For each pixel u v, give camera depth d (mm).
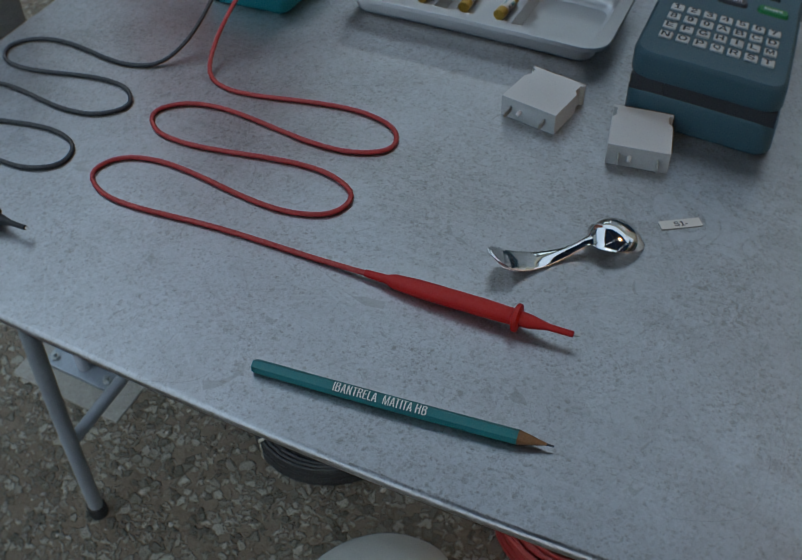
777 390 491
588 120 665
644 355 511
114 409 1339
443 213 595
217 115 675
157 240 581
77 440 1074
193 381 502
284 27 763
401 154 638
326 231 584
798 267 558
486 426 470
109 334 526
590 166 627
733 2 672
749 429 473
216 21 774
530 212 595
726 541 427
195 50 741
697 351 512
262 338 523
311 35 752
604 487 452
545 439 473
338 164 631
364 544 1057
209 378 503
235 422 485
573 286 548
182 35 759
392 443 473
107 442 1302
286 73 712
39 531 1196
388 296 545
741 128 625
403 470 461
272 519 1216
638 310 534
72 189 619
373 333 525
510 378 501
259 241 575
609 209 596
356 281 553
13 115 686
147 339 523
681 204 600
